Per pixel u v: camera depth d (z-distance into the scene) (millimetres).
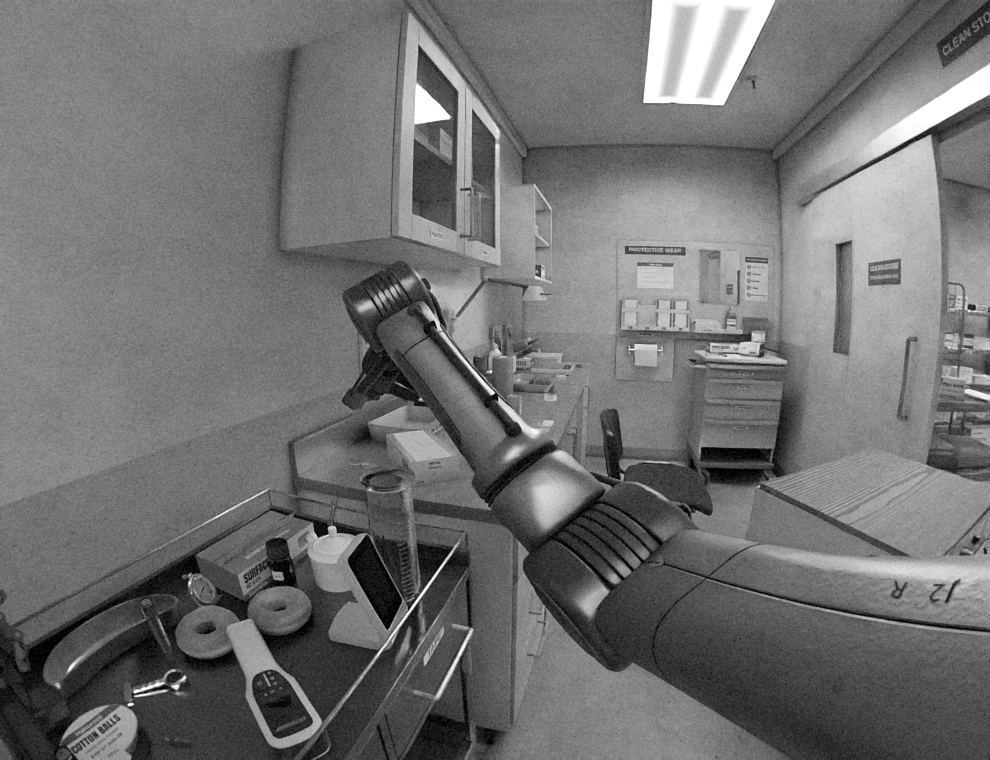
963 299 1676
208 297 741
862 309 1743
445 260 1353
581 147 3293
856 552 810
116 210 514
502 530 873
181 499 673
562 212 3421
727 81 1930
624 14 1486
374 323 390
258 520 734
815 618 97
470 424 329
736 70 1791
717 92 2083
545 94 2381
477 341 2465
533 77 2161
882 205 1468
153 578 528
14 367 367
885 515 851
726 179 3017
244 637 421
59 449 437
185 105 601
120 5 392
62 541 420
